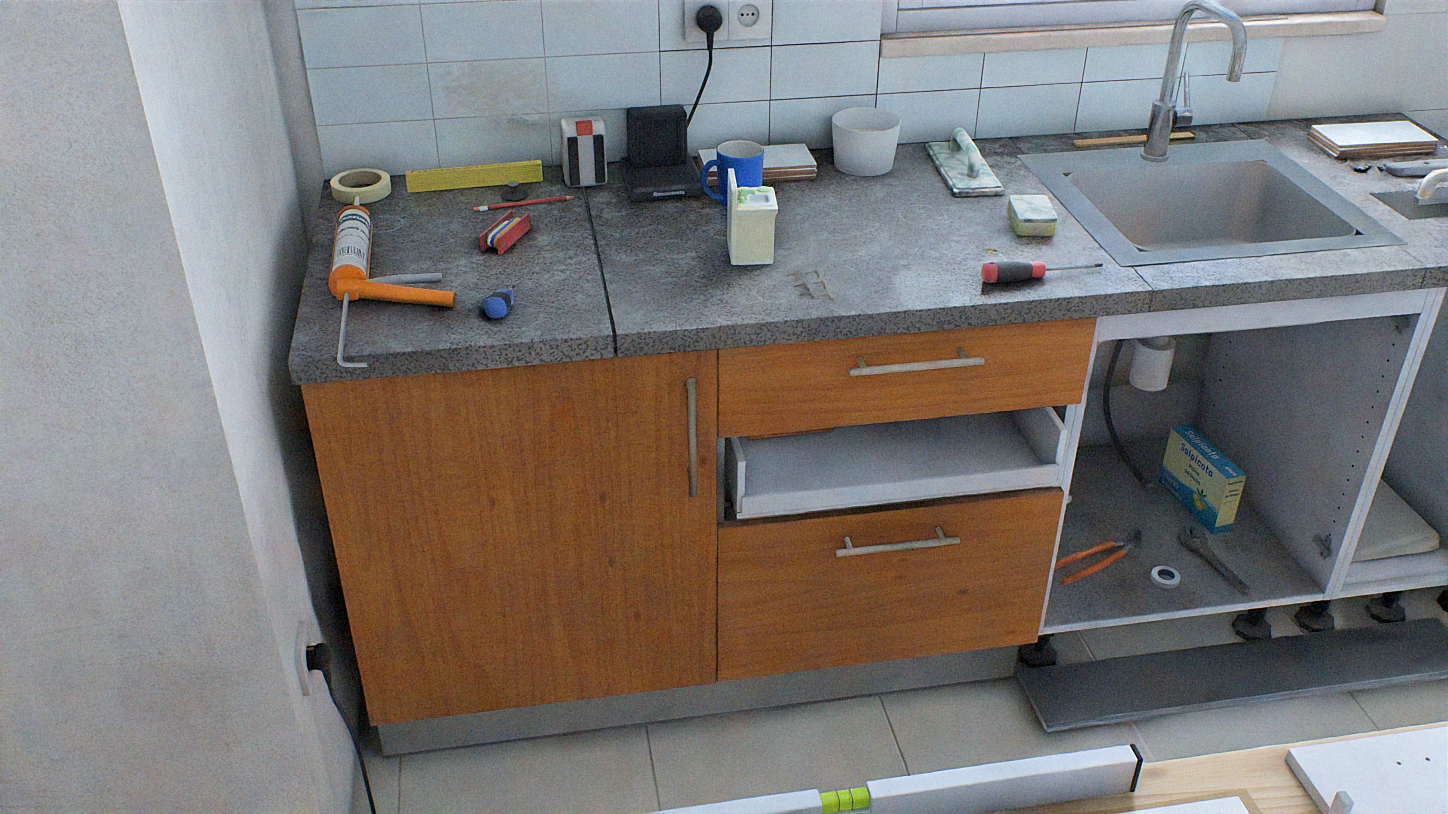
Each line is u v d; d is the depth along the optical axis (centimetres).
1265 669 252.2
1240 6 247.0
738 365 195.0
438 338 184.6
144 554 166.3
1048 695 246.1
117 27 131.3
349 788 226.7
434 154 231.1
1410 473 266.8
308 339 184.1
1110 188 238.4
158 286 147.0
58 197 139.6
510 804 228.0
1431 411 258.9
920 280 200.2
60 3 129.2
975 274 201.9
